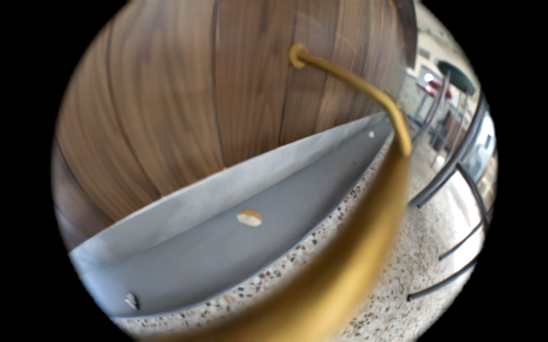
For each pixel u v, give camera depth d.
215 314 0.127
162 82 0.086
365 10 0.121
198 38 0.078
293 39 0.137
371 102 0.515
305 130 0.299
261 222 0.270
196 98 0.123
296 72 0.182
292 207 0.303
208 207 0.238
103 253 0.076
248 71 0.139
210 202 0.234
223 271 0.187
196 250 0.205
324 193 0.339
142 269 0.134
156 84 0.082
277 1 0.078
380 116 0.882
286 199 0.318
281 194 0.327
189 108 0.124
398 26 0.232
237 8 0.070
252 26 0.097
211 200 0.233
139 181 0.121
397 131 0.101
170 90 0.097
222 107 0.151
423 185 0.418
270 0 0.074
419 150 0.756
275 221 0.274
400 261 0.194
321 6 0.100
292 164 0.347
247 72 0.140
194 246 0.210
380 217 0.055
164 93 0.095
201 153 0.171
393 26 0.214
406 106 2.121
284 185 0.348
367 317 0.110
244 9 0.075
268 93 0.180
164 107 0.103
